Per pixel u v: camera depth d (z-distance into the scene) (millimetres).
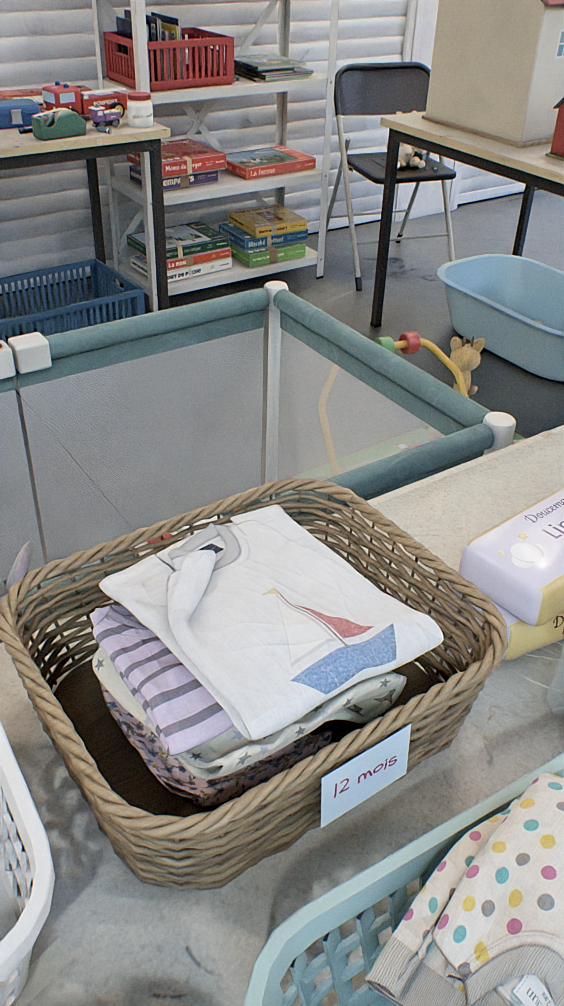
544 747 756
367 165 3488
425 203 4363
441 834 550
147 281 3309
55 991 579
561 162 2428
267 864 659
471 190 4547
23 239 3339
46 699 637
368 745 621
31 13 2961
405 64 3505
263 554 766
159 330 1551
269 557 761
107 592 744
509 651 821
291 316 1627
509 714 786
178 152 3148
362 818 694
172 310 1563
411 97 3557
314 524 896
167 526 811
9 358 1410
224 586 704
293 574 734
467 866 509
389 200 2983
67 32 3062
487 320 3009
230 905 631
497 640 696
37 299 3150
